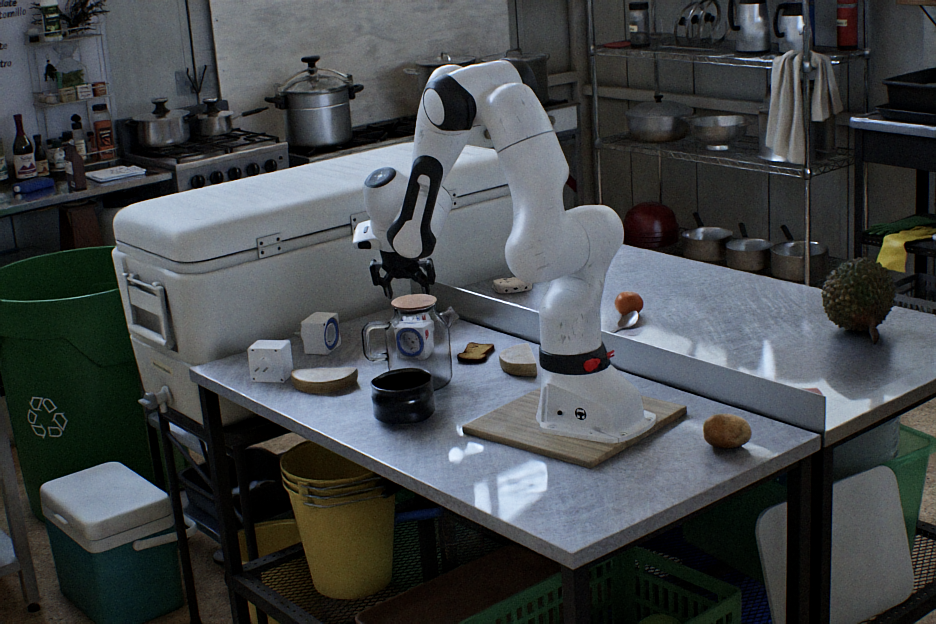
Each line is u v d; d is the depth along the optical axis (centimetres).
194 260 301.9
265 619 330.5
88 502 367.6
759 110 569.1
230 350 310.4
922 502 406.5
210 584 389.4
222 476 305.8
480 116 246.4
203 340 306.9
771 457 234.7
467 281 350.7
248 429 315.4
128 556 363.0
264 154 539.0
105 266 459.6
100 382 413.4
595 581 270.3
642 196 701.4
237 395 284.1
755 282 331.3
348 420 264.7
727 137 590.1
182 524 356.9
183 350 310.6
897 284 551.5
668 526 222.7
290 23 593.0
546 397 248.8
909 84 502.3
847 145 594.2
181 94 573.4
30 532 428.7
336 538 292.0
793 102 544.9
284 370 287.2
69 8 528.8
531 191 240.1
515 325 305.9
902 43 559.4
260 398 279.3
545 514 220.3
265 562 317.8
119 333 411.2
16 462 484.4
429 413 259.8
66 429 416.0
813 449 241.7
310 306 321.6
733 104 632.7
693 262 351.3
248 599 308.1
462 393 274.3
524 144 240.5
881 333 290.3
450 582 295.0
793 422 248.2
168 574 372.2
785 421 249.7
